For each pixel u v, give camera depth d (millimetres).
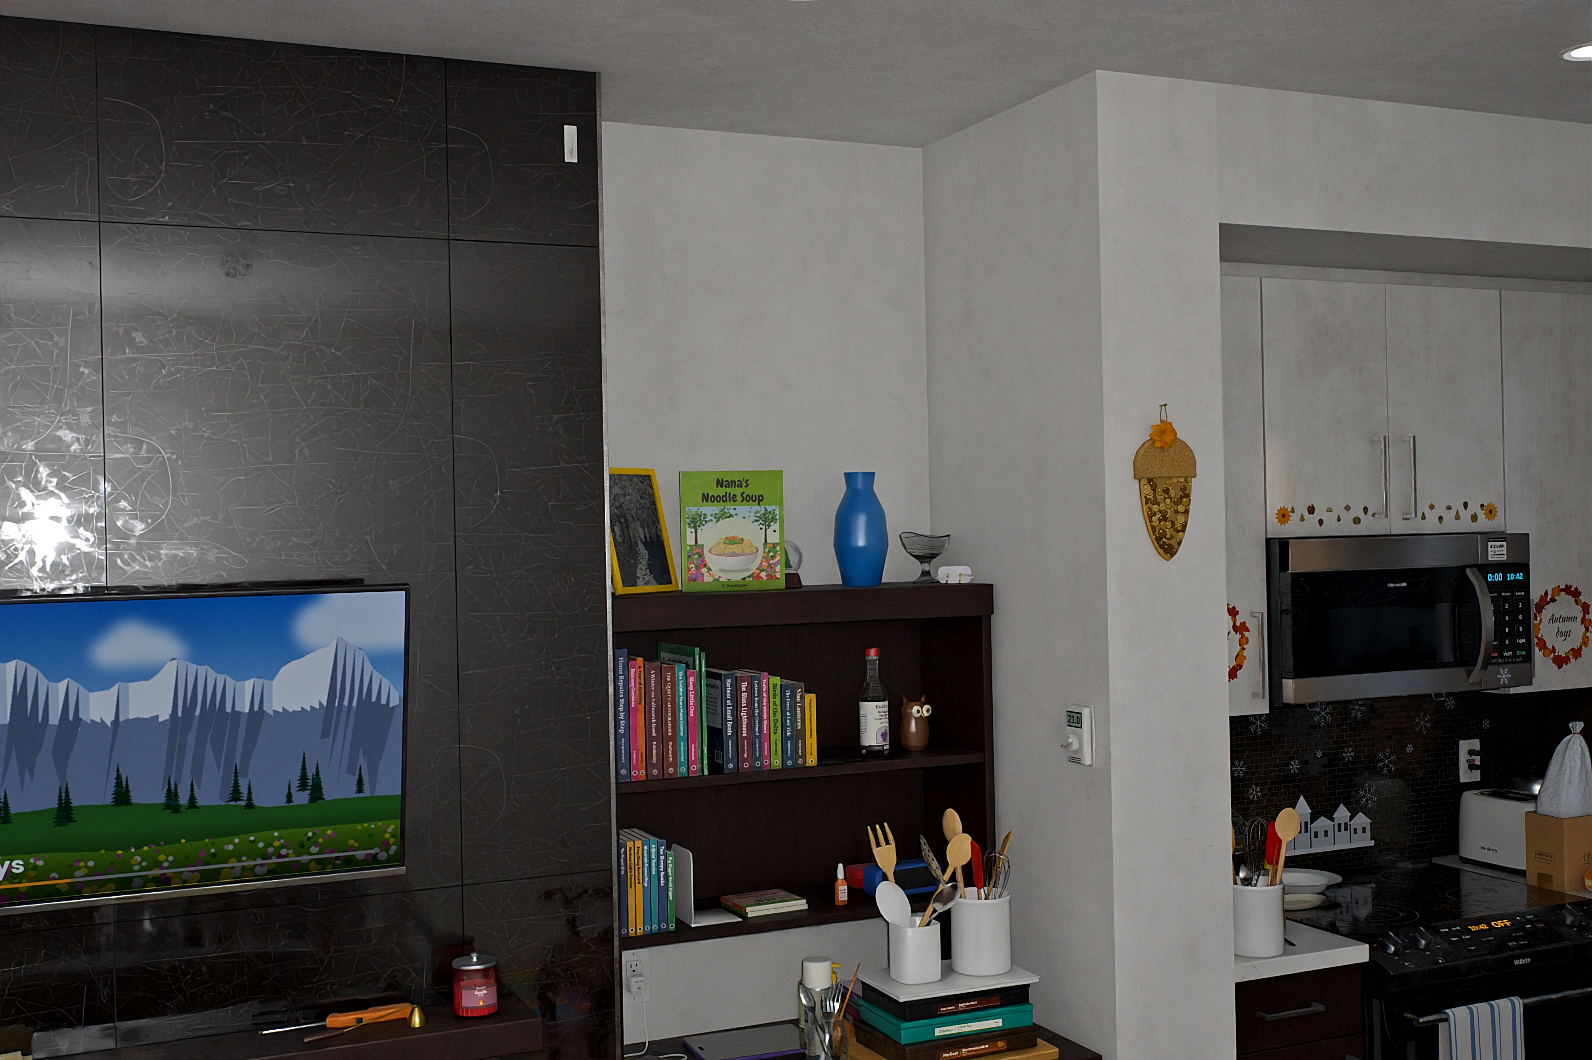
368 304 3064
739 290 3775
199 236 2946
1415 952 3711
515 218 3178
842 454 3876
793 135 3812
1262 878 3684
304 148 3021
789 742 3514
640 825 3657
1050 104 3463
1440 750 4602
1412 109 3646
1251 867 4335
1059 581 3466
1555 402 4348
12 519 2820
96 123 2880
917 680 3939
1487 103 3650
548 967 3190
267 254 2993
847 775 3862
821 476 3853
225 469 2960
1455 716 4625
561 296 3213
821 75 3311
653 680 3396
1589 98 3625
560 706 3205
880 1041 3274
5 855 2674
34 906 2707
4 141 2821
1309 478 4015
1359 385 4081
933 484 3948
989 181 3690
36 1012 2828
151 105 2916
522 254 3183
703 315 3739
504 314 3167
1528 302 4313
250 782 2809
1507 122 3760
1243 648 3930
